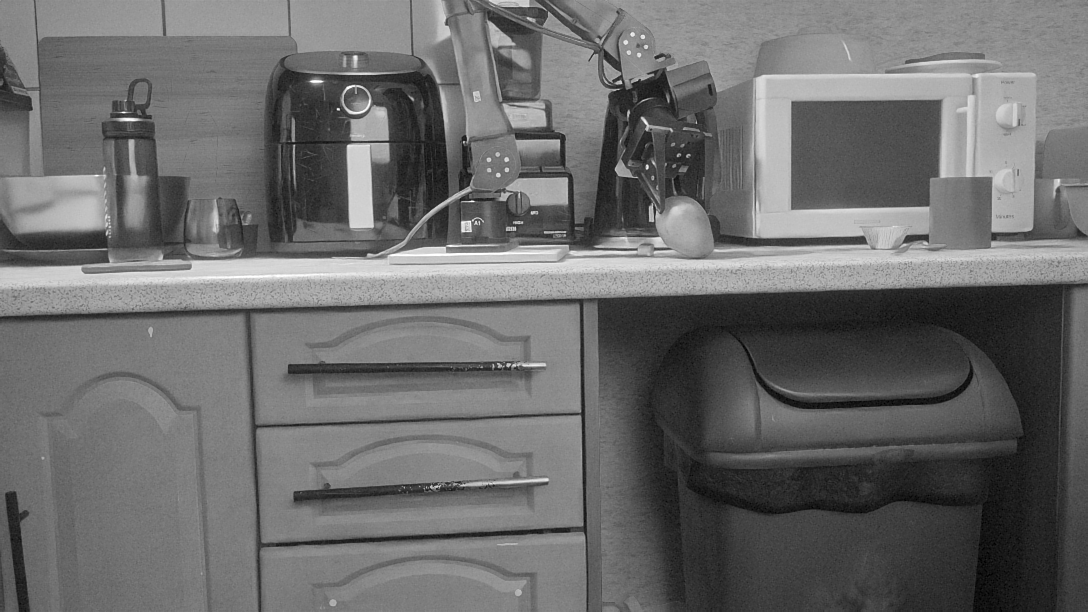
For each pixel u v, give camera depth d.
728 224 1.729
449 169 1.793
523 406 1.264
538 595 1.270
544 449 1.272
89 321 1.200
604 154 1.585
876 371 1.340
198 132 1.717
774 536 1.356
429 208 1.545
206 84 1.716
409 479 1.258
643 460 1.886
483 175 1.360
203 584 1.250
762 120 1.545
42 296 1.158
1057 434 1.366
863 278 1.257
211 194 1.722
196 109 1.716
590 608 1.298
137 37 1.703
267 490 1.240
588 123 1.819
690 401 1.395
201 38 1.713
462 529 1.270
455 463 1.262
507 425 1.264
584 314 1.263
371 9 1.754
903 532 1.375
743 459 1.309
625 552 1.899
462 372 1.253
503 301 1.256
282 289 1.185
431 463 1.259
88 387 1.214
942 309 1.667
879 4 1.854
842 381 1.328
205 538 1.242
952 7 1.869
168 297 1.173
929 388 1.334
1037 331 1.405
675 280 1.233
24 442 1.205
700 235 1.287
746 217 1.628
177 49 1.710
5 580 1.218
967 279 1.272
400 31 1.763
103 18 1.710
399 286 1.199
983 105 1.577
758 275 1.243
